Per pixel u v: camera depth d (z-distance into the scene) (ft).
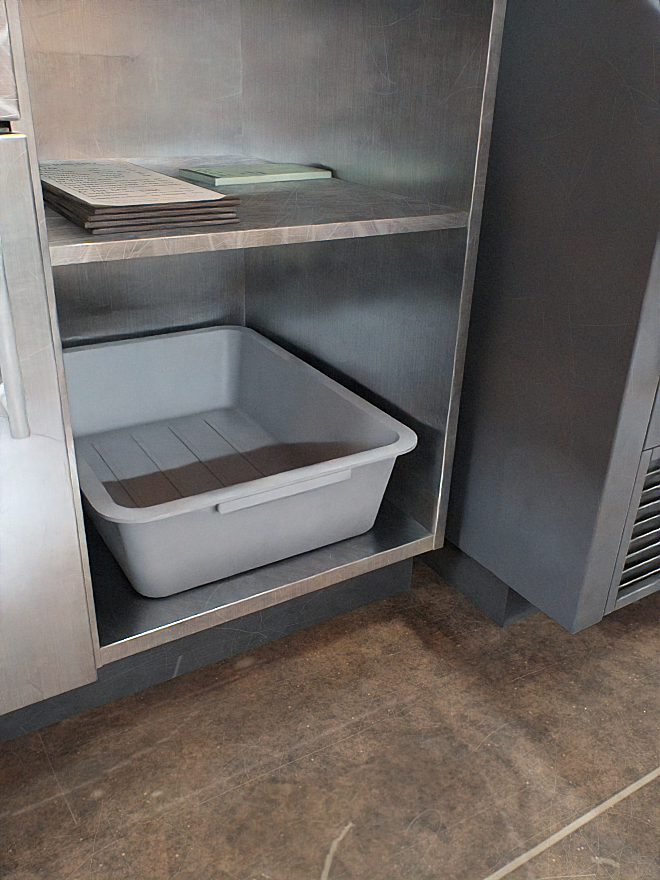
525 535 2.956
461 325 2.782
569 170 2.429
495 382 2.921
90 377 3.802
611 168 2.298
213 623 2.720
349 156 3.128
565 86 2.376
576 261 2.479
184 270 3.994
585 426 2.590
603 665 3.094
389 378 3.214
